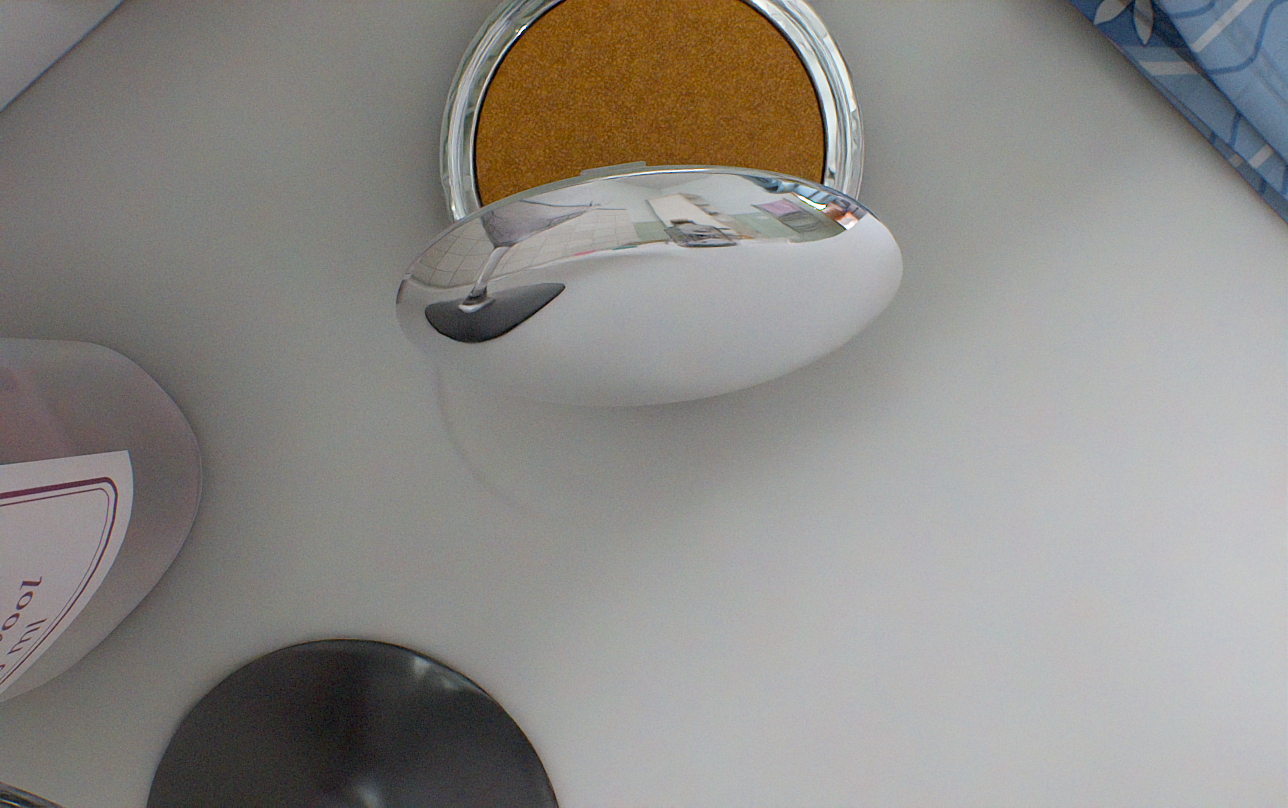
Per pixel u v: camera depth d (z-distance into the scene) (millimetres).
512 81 239
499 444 251
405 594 253
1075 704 240
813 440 244
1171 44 228
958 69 241
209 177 257
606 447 249
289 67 255
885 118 242
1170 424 237
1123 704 239
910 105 242
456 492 252
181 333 258
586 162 238
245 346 256
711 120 235
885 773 244
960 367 241
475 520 252
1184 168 236
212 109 257
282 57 255
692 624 247
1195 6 216
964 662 242
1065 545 239
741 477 246
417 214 252
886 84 242
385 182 253
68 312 260
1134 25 229
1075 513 239
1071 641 240
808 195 175
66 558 208
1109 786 239
